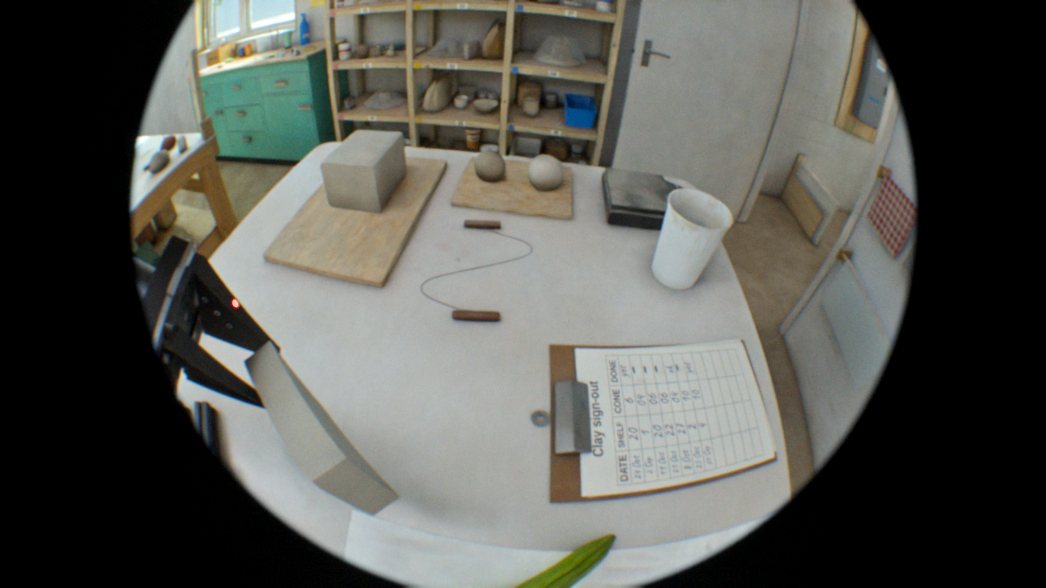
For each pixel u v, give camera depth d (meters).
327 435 0.157
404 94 2.501
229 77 1.967
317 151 0.900
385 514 0.271
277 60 1.878
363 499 0.166
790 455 0.947
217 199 1.260
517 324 0.520
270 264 0.553
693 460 0.339
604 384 0.439
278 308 0.481
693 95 1.830
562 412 0.396
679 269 0.565
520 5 1.740
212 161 1.191
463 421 0.390
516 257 0.635
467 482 0.324
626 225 0.723
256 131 2.244
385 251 0.595
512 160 0.888
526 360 0.471
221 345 0.395
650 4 1.573
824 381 1.056
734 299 0.576
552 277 0.602
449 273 0.589
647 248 0.678
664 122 1.950
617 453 0.357
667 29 1.638
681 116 1.913
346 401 0.385
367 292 0.538
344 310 0.503
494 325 0.515
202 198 2.055
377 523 0.258
